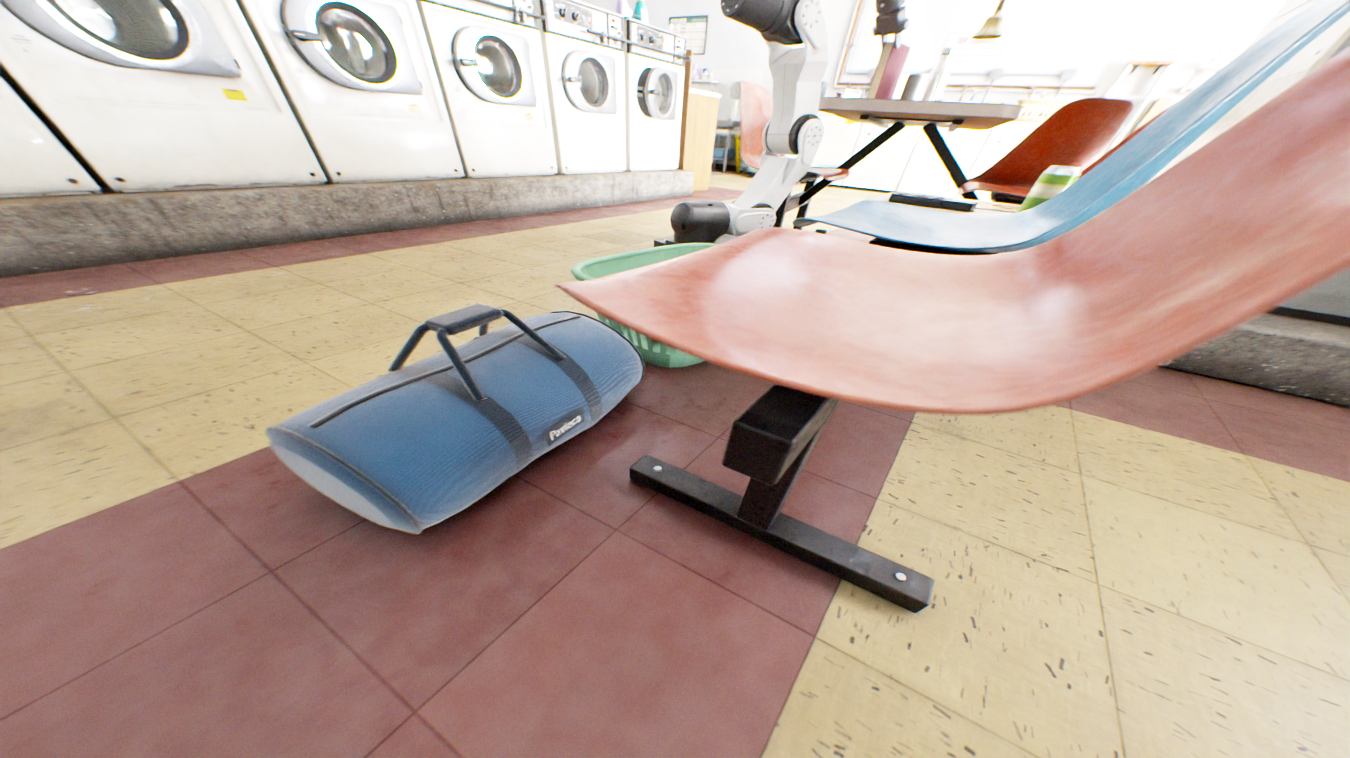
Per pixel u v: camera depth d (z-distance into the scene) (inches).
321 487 22.78
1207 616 21.97
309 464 19.46
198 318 44.49
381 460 19.01
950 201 37.66
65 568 20.52
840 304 16.11
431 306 50.99
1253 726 17.76
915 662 19.14
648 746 15.97
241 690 16.71
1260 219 10.44
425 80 78.24
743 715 17.00
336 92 69.55
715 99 146.64
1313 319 45.93
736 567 22.79
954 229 32.25
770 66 51.82
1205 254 11.23
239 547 22.04
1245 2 143.49
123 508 23.67
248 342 40.73
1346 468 33.86
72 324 41.71
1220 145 13.03
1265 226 10.07
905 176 195.25
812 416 12.92
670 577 22.04
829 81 213.24
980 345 13.14
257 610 19.37
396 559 21.99
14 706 15.85
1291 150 10.98
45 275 52.06
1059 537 25.94
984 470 30.96
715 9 218.56
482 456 22.01
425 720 16.24
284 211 67.79
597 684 17.63
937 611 21.32
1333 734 17.68
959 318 15.58
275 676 17.19
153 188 59.41
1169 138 23.57
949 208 38.03
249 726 15.76
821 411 13.52
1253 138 12.14
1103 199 19.74
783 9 43.84
